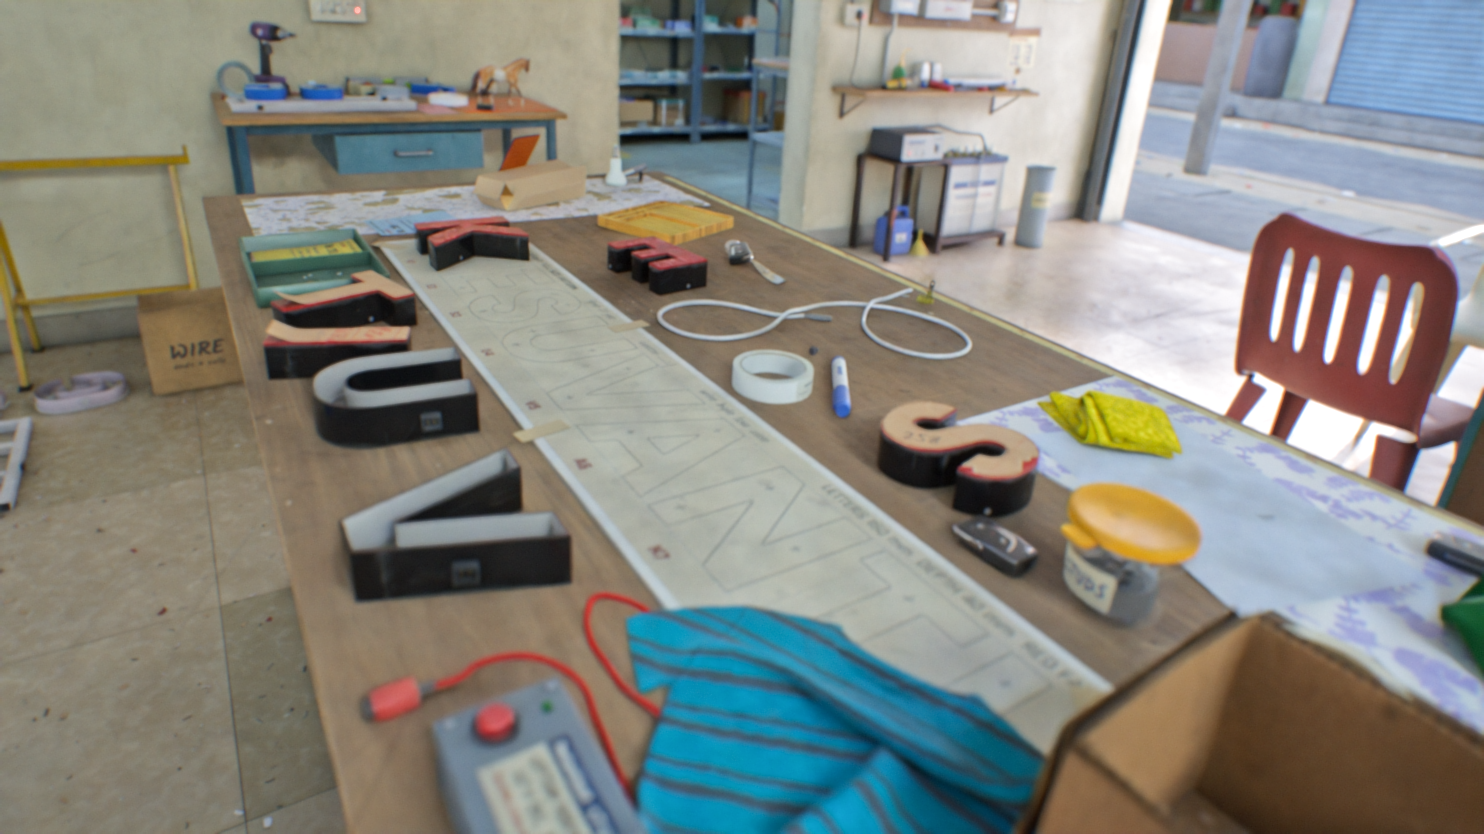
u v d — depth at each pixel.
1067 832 0.378
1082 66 5.437
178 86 2.933
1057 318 3.950
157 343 2.651
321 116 2.668
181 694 1.624
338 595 0.627
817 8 4.252
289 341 0.930
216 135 3.040
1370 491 0.865
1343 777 0.443
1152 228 5.790
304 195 1.679
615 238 1.543
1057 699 0.571
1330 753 0.446
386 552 0.610
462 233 1.335
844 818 0.457
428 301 1.175
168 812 1.400
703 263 1.308
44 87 2.744
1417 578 0.730
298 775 1.479
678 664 0.577
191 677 1.663
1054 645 0.620
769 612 0.628
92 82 2.805
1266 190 7.482
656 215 1.647
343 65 3.183
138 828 1.371
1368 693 0.426
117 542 2.025
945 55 4.779
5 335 2.897
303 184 3.244
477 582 0.626
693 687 0.559
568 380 0.973
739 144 7.810
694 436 0.872
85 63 2.779
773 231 1.661
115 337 3.072
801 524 0.739
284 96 2.703
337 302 1.059
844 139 4.590
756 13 8.037
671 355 1.059
